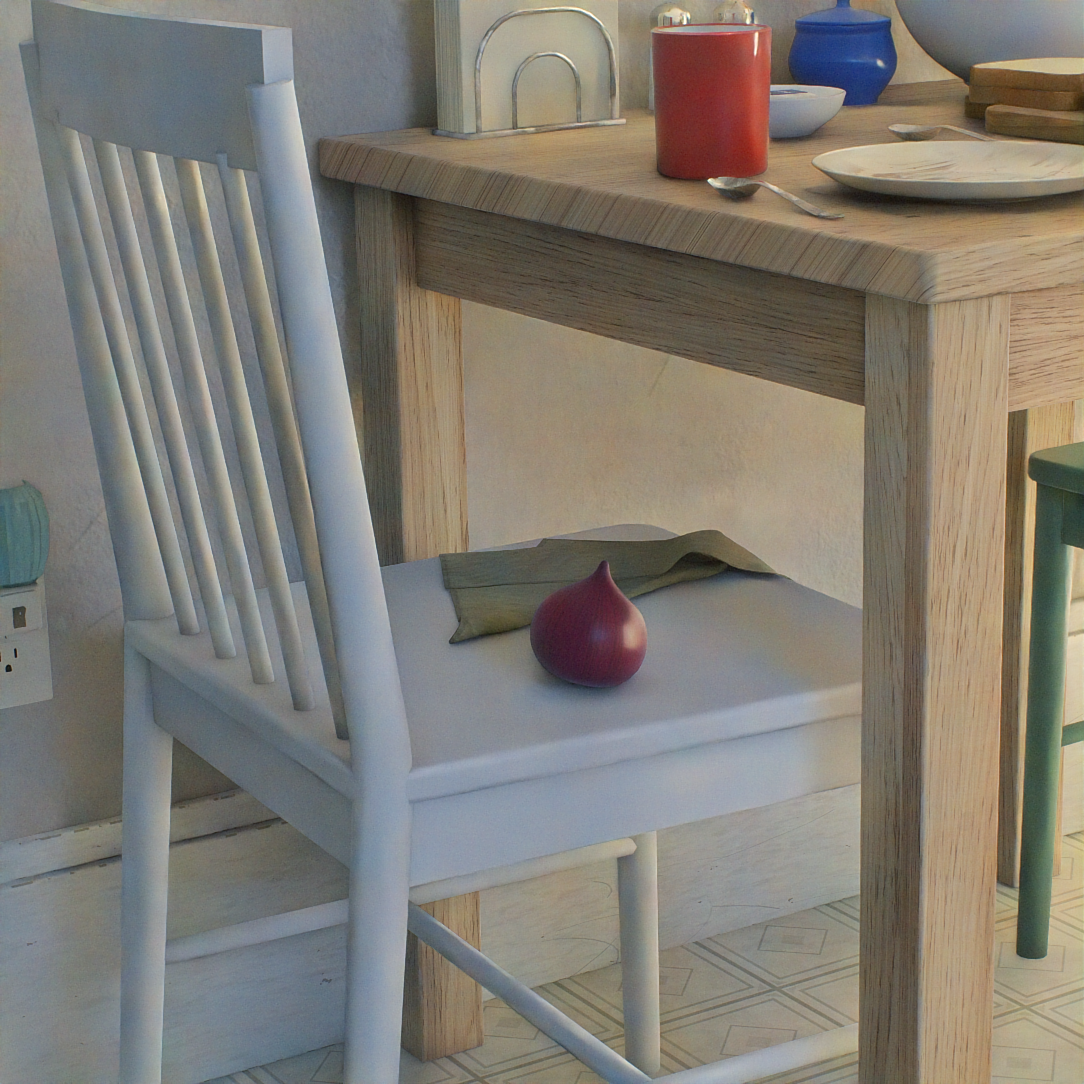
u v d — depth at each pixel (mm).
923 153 1759
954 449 1532
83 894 2077
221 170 1476
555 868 2077
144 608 1848
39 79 1734
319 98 2062
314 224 1446
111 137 1591
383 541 2108
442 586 1915
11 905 2046
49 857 2062
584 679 1657
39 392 1990
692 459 2328
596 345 2249
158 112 1529
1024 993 2303
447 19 2008
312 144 2067
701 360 1734
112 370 1798
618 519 2299
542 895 2317
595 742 1601
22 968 2062
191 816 2122
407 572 1952
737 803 1677
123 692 2081
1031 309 1568
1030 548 2440
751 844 2432
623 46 2200
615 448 2282
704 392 2320
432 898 2027
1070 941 2406
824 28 2155
